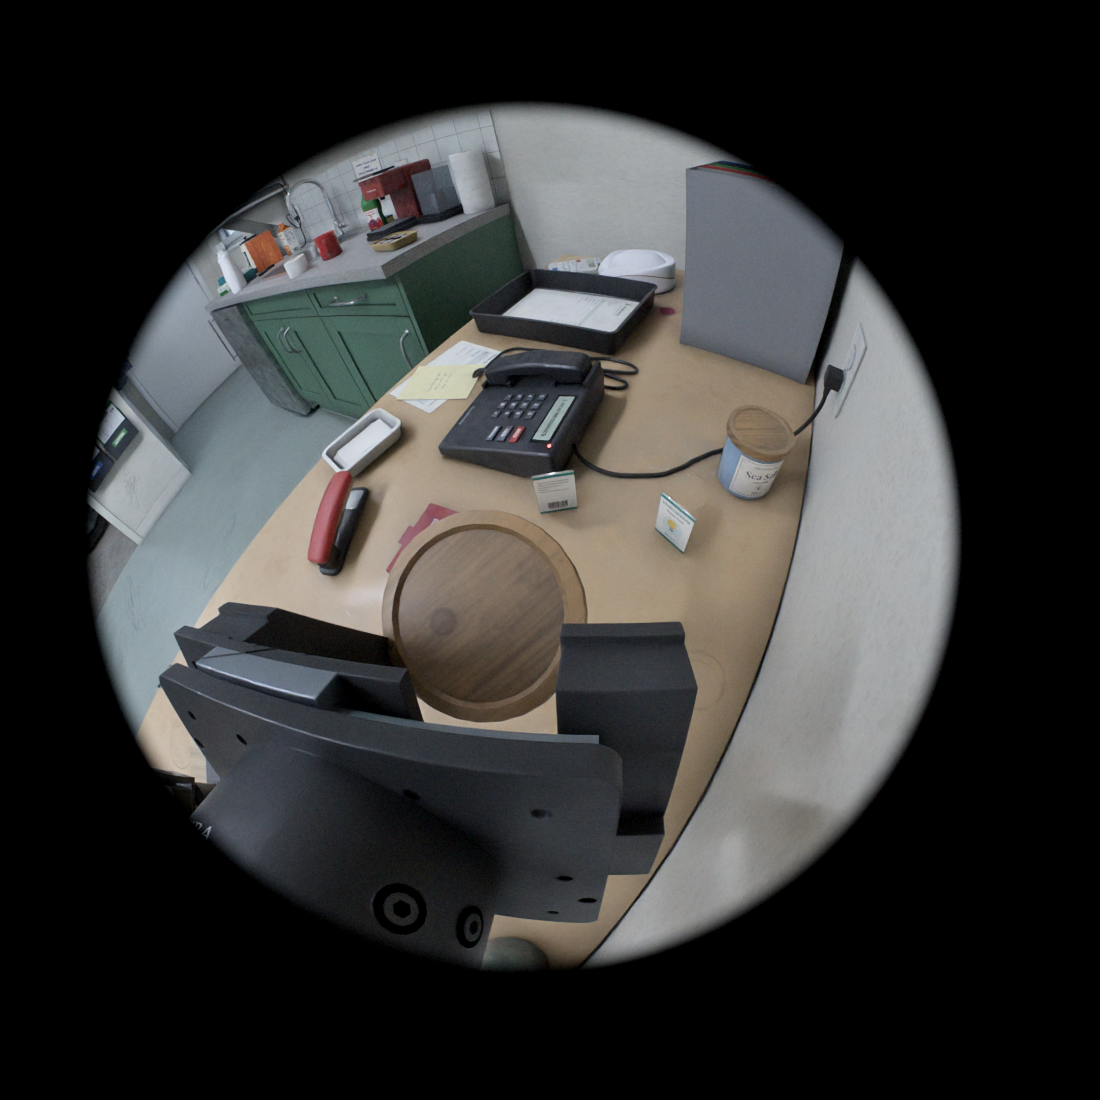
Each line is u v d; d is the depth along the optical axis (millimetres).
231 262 1181
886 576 163
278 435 2042
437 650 153
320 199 1232
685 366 608
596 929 239
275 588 510
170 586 1592
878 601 164
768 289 457
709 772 307
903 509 161
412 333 1009
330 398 1710
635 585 424
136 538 1823
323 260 1017
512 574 153
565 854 50
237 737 58
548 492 457
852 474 275
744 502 453
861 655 160
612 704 63
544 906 62
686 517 382
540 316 754
